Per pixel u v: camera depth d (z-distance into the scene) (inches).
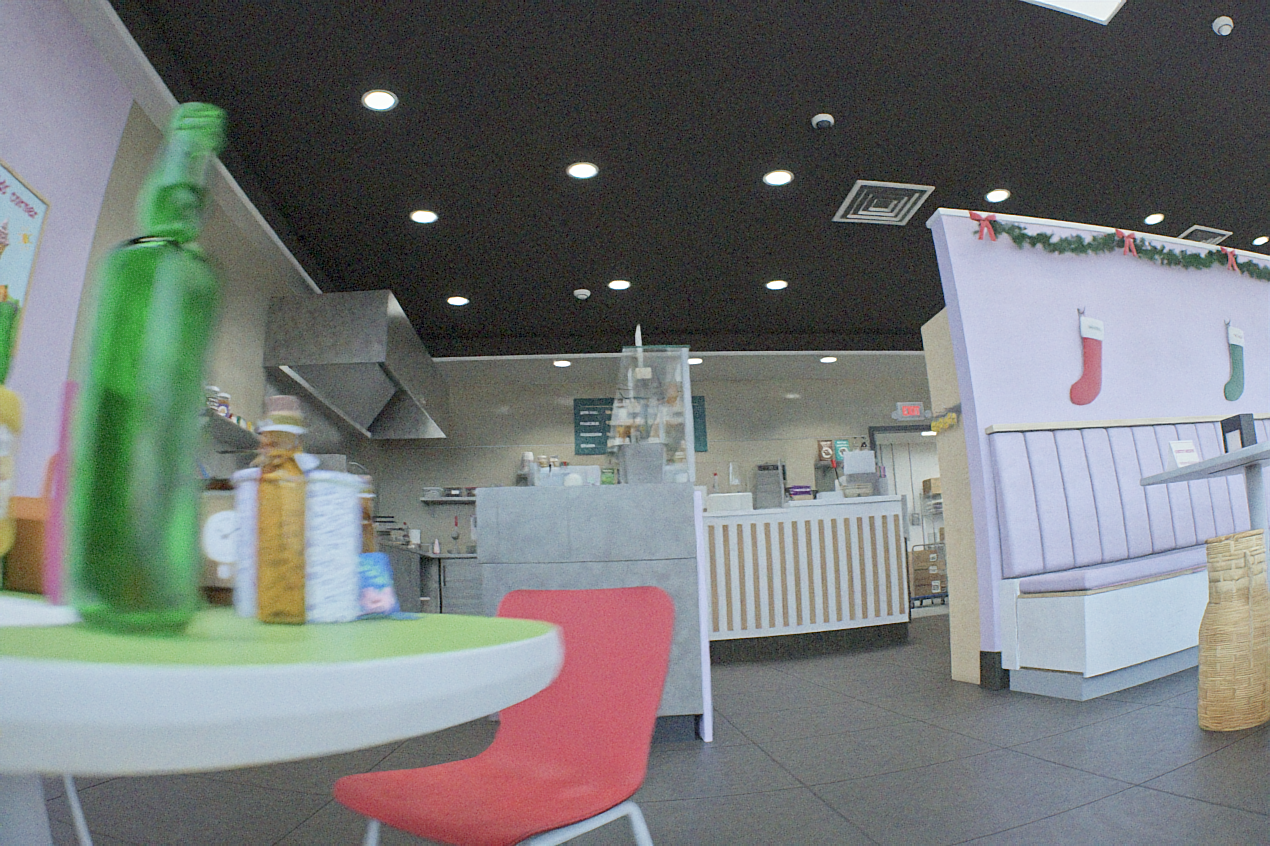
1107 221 188.70
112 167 103.76
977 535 114.15
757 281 237.55
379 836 52.78
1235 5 91.86
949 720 88.60
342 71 124.41
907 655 169.93
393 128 145.40
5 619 7.48
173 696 5.83
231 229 158.64
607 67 131.96
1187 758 47.96
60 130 85.90
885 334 292.11
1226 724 51.42
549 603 39.24
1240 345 121.79
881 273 232.03
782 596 200.20
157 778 58.48
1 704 4.27
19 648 5.27
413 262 211.13
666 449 130.61
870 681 134.90
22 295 80.94
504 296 241.16
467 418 309.87
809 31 121.59
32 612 9.62
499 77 132.62
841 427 320.24
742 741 92.12
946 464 129.14
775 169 170.56
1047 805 47.91
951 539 126.65
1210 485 111.01
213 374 151.89
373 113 139.20
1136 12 102.63
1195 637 84.43
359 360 183.36
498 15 115.20
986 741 73.54
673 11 116.86
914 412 322.26
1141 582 85.38
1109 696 81.60
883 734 86.61
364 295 187.48
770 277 234.57
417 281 224.60
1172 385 119.76
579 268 223.09
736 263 223.59
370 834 28.60
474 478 304.29
